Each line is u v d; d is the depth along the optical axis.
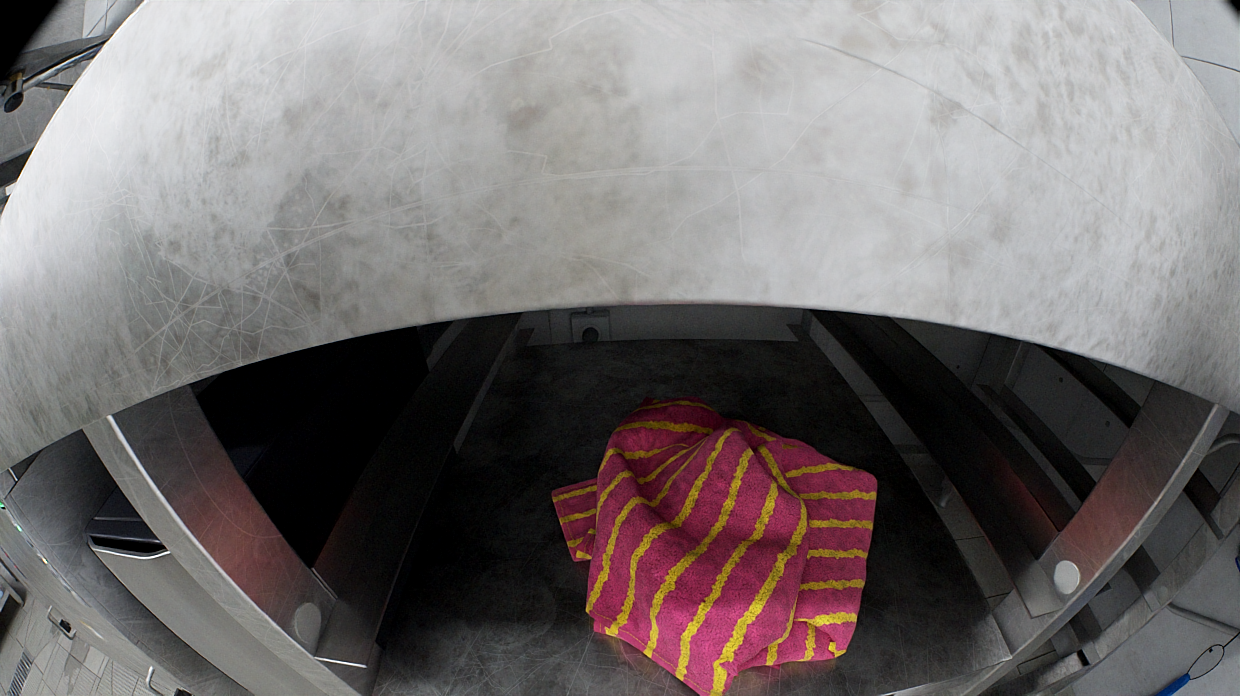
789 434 0.494
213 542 0.142
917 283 0.066
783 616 0.262
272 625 0.180
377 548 0.279
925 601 0.319
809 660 0.283
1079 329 0.067
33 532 0.127
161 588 0.177
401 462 0.348
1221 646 0.235
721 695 0.250
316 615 0.219
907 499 0.410
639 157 0.053
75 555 0.192
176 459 0.119
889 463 0.454
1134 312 0.060
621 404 0.543
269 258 0.055
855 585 0.309
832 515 0.355
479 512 0.408
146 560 0.154
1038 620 0.244
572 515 0.398
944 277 0.064
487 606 0.330
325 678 0.231
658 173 0.055
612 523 0.319
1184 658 0.322
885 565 0.350
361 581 0.257
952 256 0.061
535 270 0.065
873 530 0.381
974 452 0.333
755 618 0.252
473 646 0.303
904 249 0.061
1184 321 0.056
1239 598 0.212
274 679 0.272
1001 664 0.282
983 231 0.056
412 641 0.303
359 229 0.055
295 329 0.066
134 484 0.102
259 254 0.054
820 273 0.066
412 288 0.065
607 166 0.054
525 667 0.292
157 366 0.063
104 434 0.082
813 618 0.283
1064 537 0.224
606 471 0.358
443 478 0.541
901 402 0.416
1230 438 0.231
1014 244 0.057
